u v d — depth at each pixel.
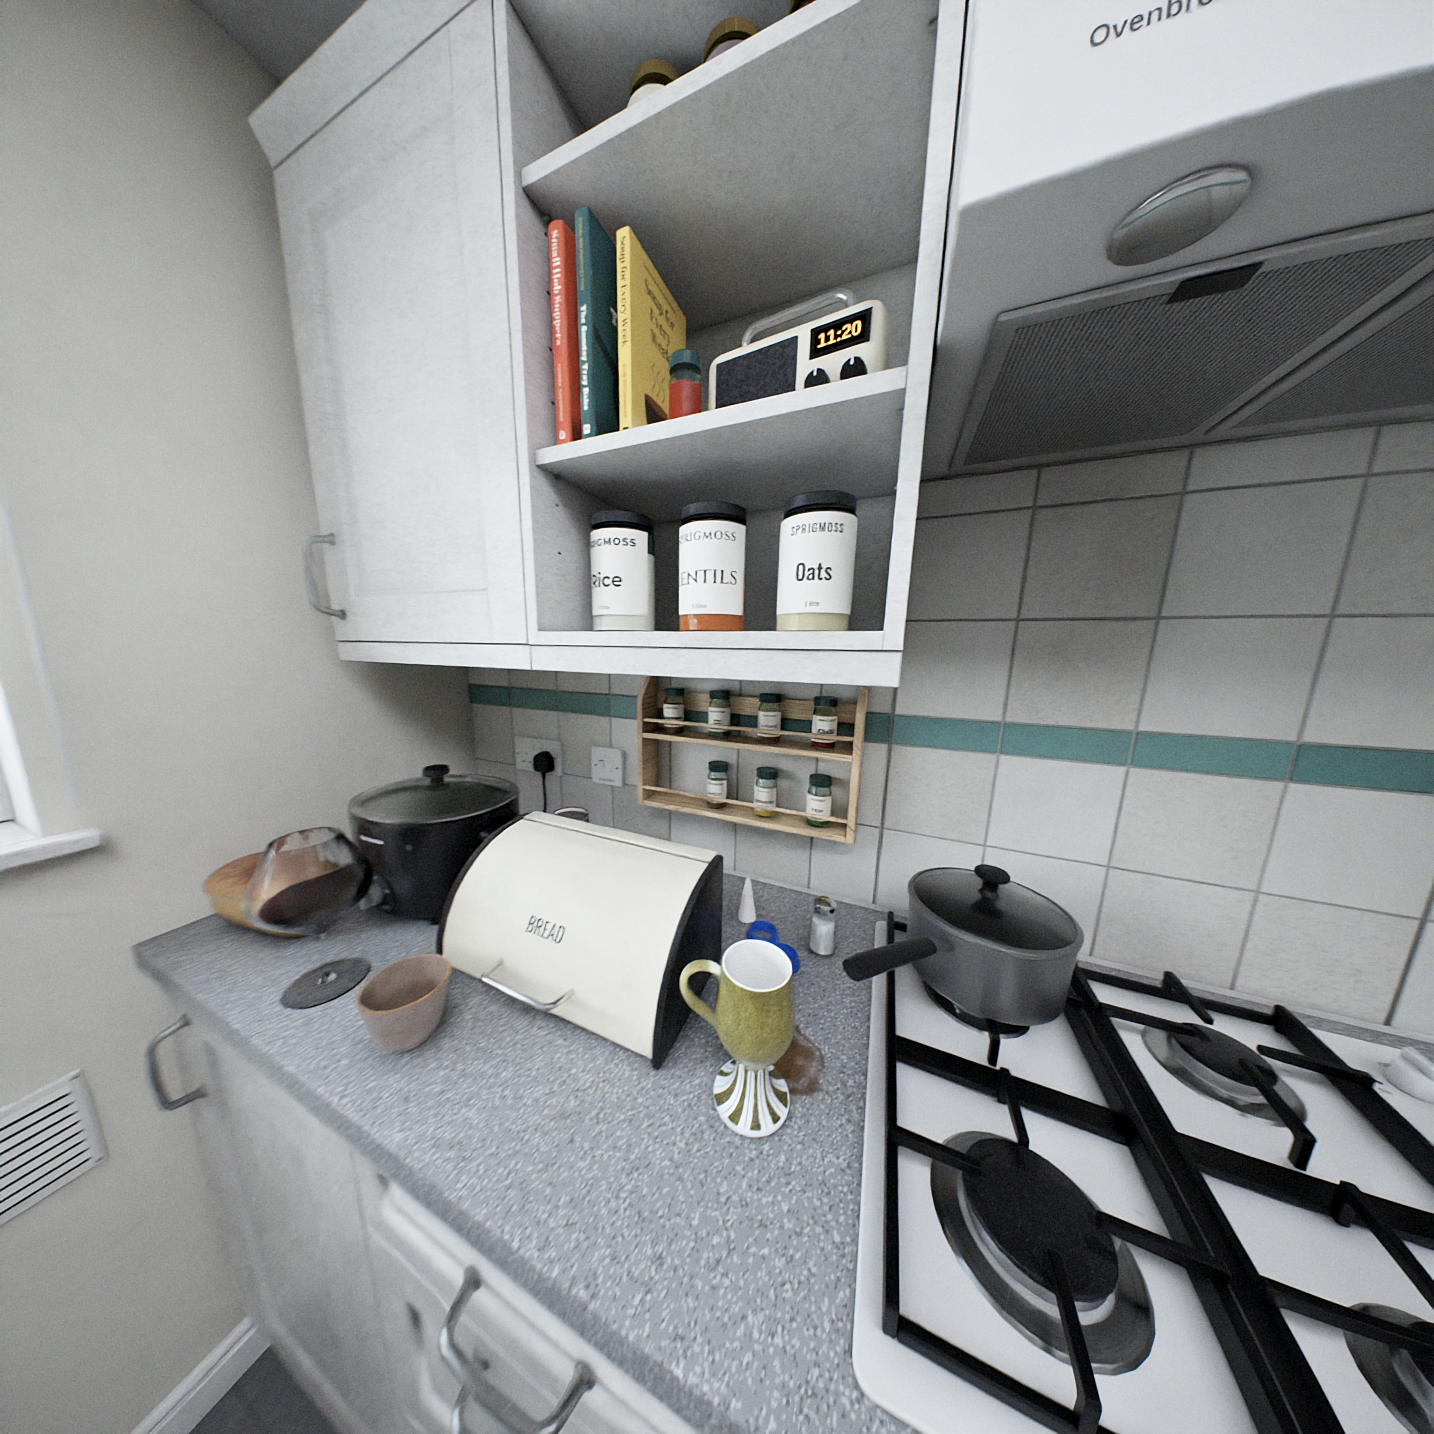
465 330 0.564
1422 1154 0.366
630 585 0.596
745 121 0.437
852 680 0.428
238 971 0.594
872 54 0.385
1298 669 0.511
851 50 0.383
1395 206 0.237
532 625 0.584
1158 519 0.541
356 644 0.764
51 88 0.516
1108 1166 0.379
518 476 0.558
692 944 0.521
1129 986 0.571
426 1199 0.374
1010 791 0.651
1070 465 0.567
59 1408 0.596
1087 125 0.222
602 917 0.531
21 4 0.485
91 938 0.607
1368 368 0.367
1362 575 0.480
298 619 0.789
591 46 0.505
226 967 0.600
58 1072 0.589
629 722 0.921
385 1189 0.448
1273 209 0.243
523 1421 0.311
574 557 0.637
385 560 0.692
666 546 0.809
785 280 0.624
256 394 0.715
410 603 0.682
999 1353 0.276
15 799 0.591
